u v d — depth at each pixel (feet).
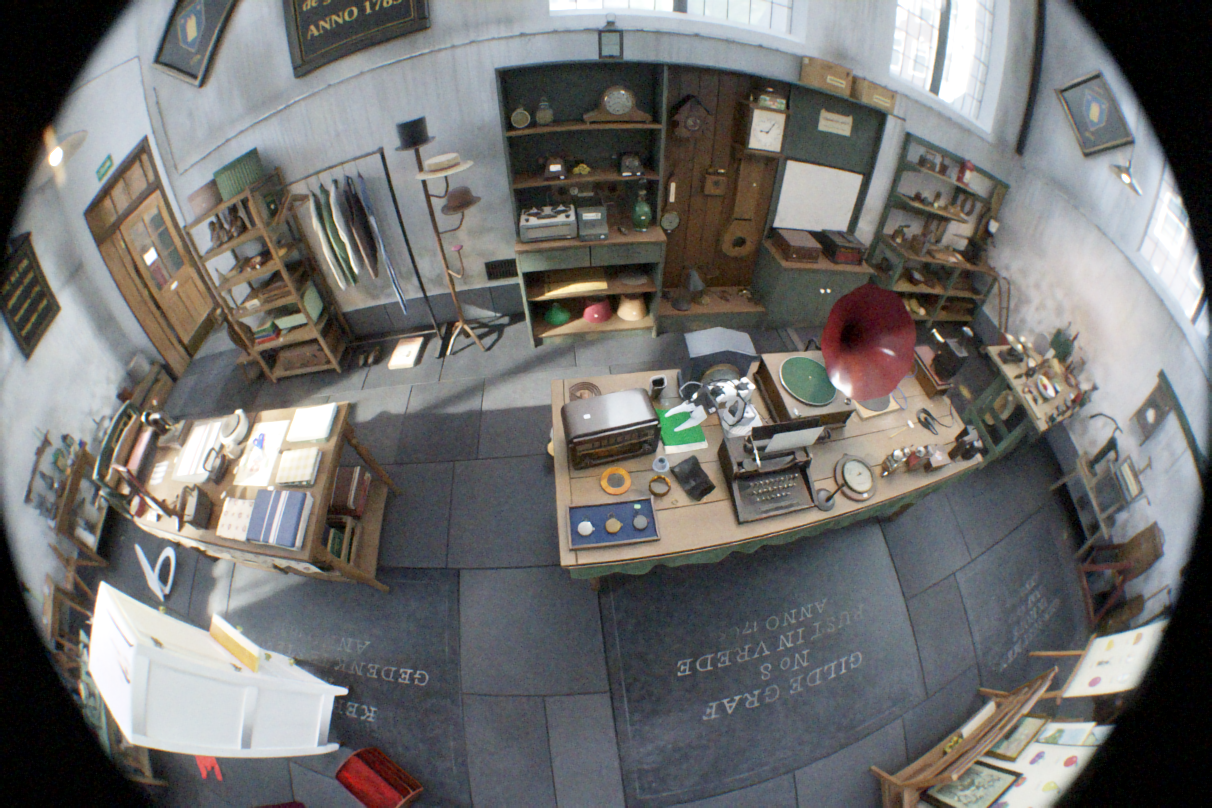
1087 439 4.630
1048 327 6.218
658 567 5.829
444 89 5.403
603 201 7.767
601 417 3.946
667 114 6.216
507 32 4.725
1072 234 4.272
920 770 2.249
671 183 7.362
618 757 3.819
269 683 2.491
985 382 8.245
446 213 6.701
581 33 4.927
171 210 4.765
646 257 7.556
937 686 3.549
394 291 8.846
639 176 6.727
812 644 4.707
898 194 7.216
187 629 2.081
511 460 7.189
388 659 4.617
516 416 7.858
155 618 1.579
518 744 3.914
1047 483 5.607
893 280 8.289
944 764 1.826
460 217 7.684
